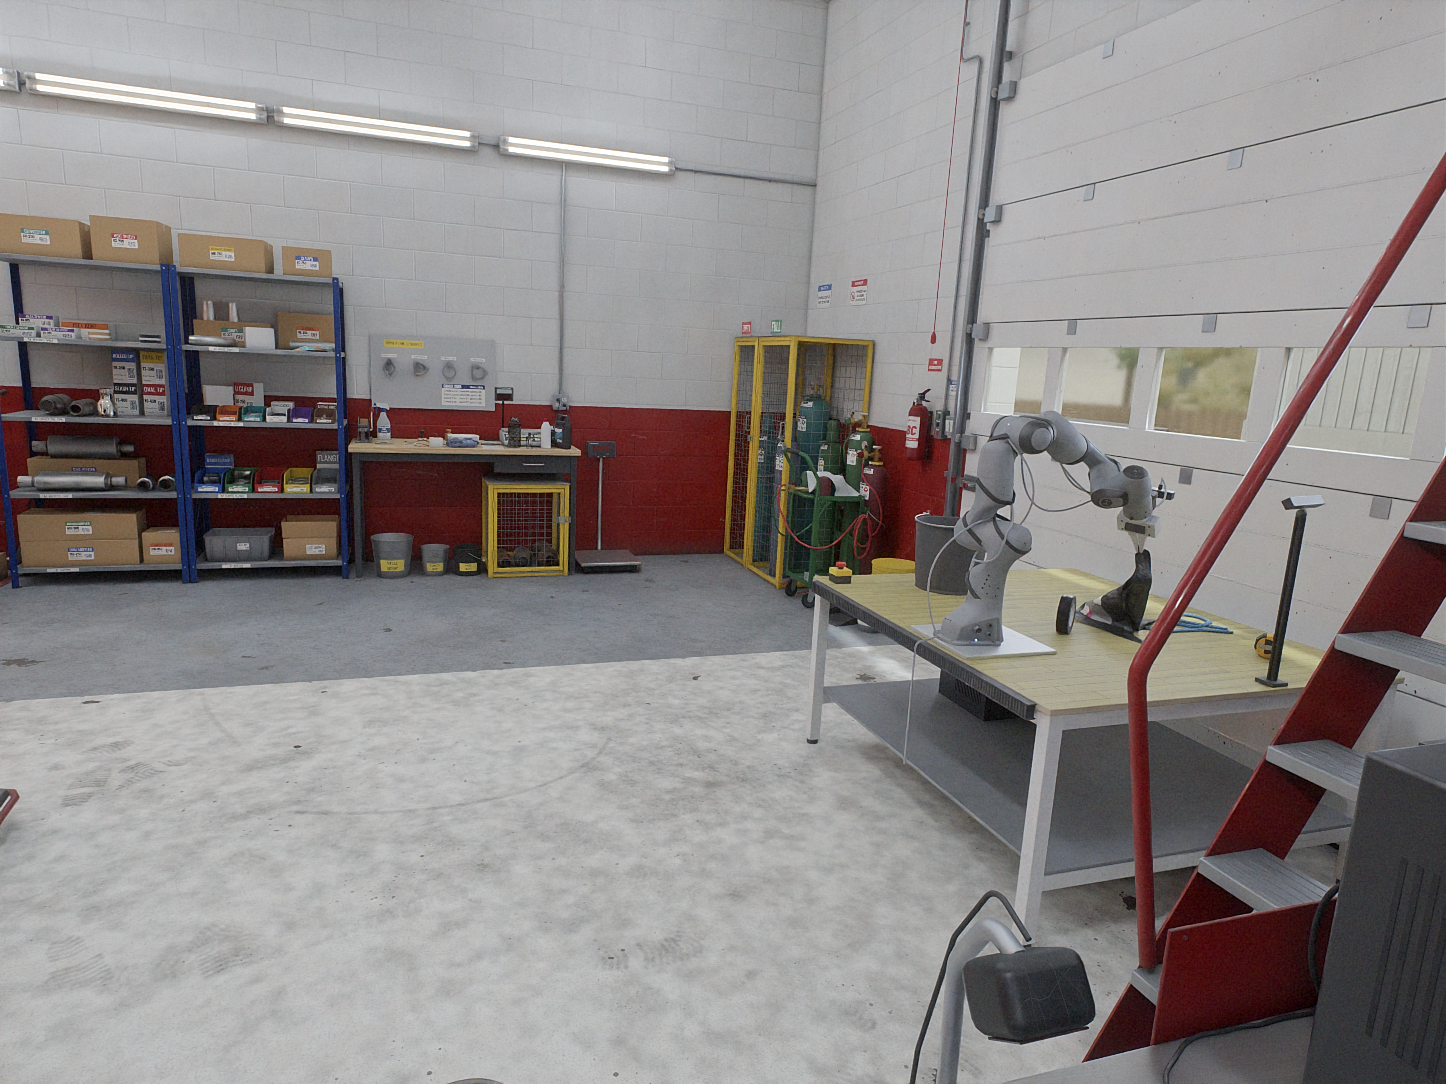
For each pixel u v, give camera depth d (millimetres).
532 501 6859
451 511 6680
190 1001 2157
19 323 5607
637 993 2251
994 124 4852
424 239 6254
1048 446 2704
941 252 5241
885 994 2294
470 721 3837
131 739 3517
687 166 6735
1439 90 2806
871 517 5885
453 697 4091
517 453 6137
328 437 6308
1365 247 3019
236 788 3174
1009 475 2745
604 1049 2066
